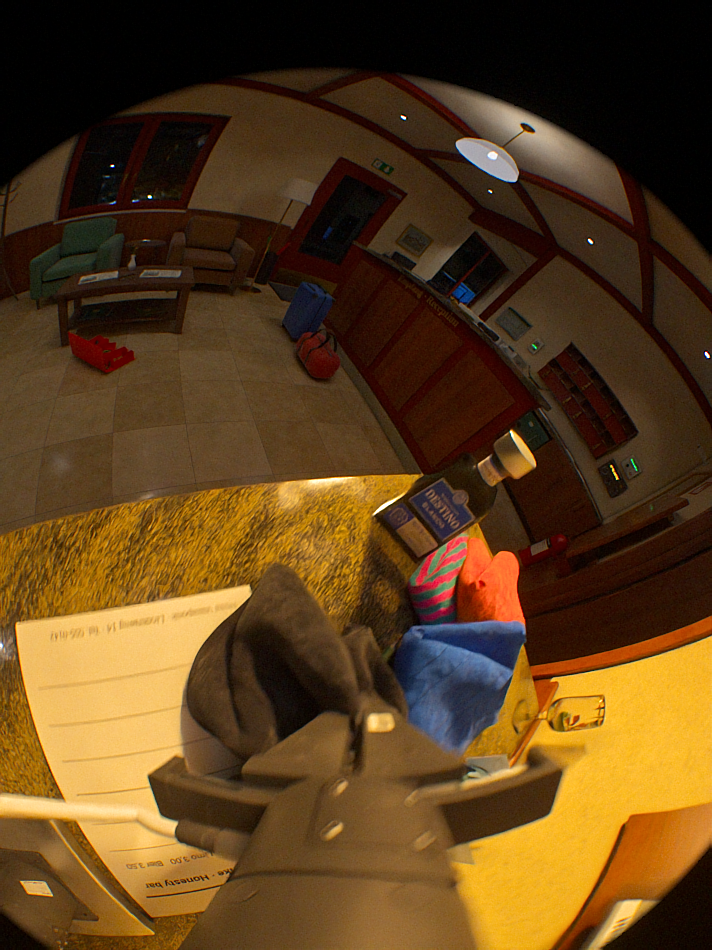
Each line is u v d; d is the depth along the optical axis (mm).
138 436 1126
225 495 253
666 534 584
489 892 88
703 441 734
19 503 735
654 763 89
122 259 1373
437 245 2272
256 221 1614
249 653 184
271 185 1130
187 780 69
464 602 270
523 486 2574
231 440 1363
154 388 1257
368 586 288
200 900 85
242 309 1974
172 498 227
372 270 1538
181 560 213
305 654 168
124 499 1006
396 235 2114
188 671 181
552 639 1136
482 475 227
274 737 158
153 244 1184
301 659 167
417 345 1532
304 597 209
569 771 196
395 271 1394
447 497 252
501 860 125
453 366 1389
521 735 319
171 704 166
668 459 1210
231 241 1604
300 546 269
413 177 1063
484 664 230
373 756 92
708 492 448
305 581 258
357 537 305
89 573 172
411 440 1839
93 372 1093
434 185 1150
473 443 1455
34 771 84
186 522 226
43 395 893
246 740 147
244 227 1656
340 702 150
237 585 228
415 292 1355
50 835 53
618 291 820
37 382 880
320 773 74
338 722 131
